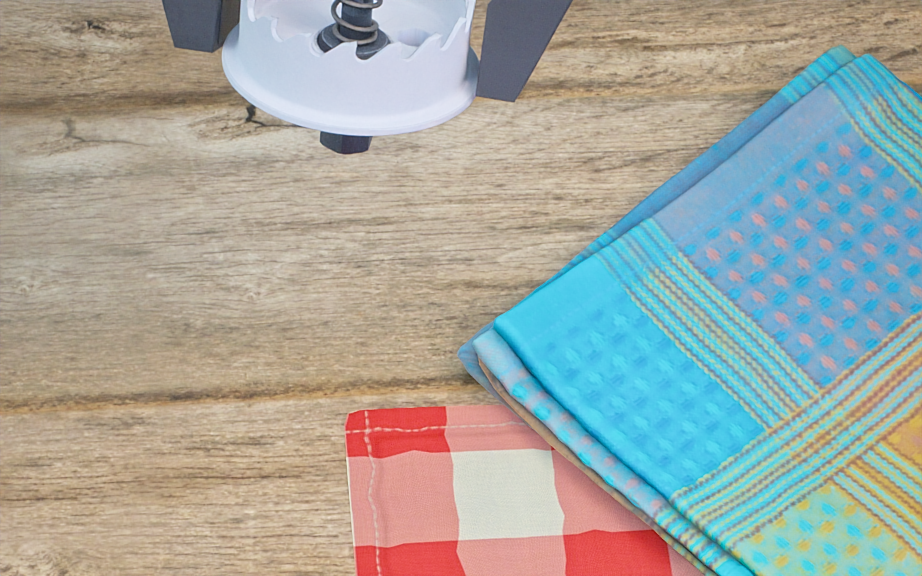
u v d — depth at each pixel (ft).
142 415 2.332
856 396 2.344
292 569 2.262
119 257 2.417
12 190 2.448
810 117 2.459
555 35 2.586
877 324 2.378
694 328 2.357
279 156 2.488
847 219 2.429
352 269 2.427
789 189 2.435
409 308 2.409
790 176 2.439
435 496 2.305
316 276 2.420
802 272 2.401
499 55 1.743
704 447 2.296
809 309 2.380
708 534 2.240
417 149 2.503
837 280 2.399
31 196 2.446
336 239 2.443
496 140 2.514
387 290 2.417
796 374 2.348
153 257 2.420
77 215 2.438
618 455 2.281
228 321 2.389
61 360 2.356
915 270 2.407
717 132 2.536
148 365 2.359
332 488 2.306
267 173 2.477
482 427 2.345
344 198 2.468
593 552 2.287
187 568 2.256
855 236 2.420
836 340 2.367
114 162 2.472
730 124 2.542
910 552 2.256
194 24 1.762
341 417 2.344
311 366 2.370
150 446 2.316
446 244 2.448
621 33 2.592
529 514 2.302
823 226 2.421
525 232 2.461
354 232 2.448
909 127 2.475
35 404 2.331
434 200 2.473
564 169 2.502
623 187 2.495
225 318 2.390
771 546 2.238
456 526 2.291
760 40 2.599
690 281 2.380
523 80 1.747
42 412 2.327
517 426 2.348
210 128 2.500
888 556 2.251
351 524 2.289
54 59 2.530
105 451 2.311
